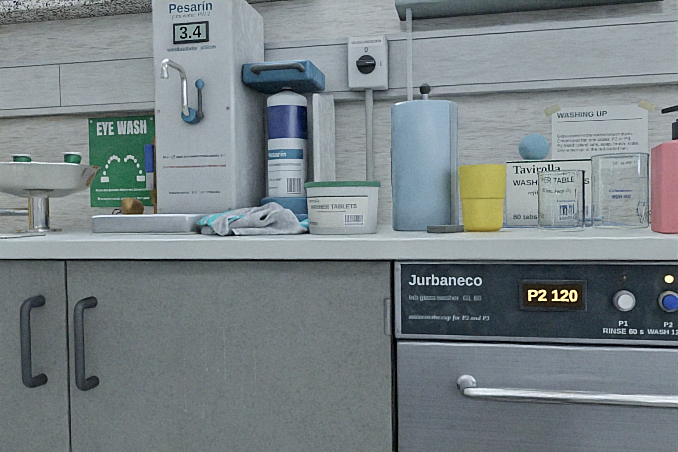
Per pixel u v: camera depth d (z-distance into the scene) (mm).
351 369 888
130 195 1647
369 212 978
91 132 1665
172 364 944
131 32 1637
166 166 1326
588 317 812
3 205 1730
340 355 891
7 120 1720
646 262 796
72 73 1626
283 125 1328
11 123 1718
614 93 1403
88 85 1617
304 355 902
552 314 821
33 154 1707
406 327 860
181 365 941
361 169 1524
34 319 990
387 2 1500
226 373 927
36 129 1703
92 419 974
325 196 963
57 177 1241
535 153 1216
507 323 833
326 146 1378
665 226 841
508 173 1209
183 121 1315
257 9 1566
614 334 806
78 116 1676
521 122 1445
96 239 936
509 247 810
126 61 1594
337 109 1532
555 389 821
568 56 1378
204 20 1299
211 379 932
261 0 1546
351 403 890
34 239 970
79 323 928
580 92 1417
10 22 1693
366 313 881
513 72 1402
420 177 1040
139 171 1640
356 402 888
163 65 1175
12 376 1001
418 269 854
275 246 874
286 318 906
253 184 1411
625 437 805
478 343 842
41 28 1691
